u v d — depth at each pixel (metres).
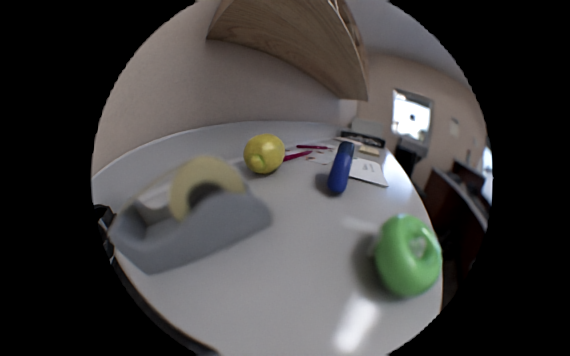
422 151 0.891
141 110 0.061
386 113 1.264
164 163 0.130
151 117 0.089
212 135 0.201
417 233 0.053
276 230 0.101
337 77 0.377
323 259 0.075
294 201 0.142
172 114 0.127
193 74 0.120
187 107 0.149
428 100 0.668
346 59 0.215
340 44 0.148
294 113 0.426
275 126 0.338
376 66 0.968
